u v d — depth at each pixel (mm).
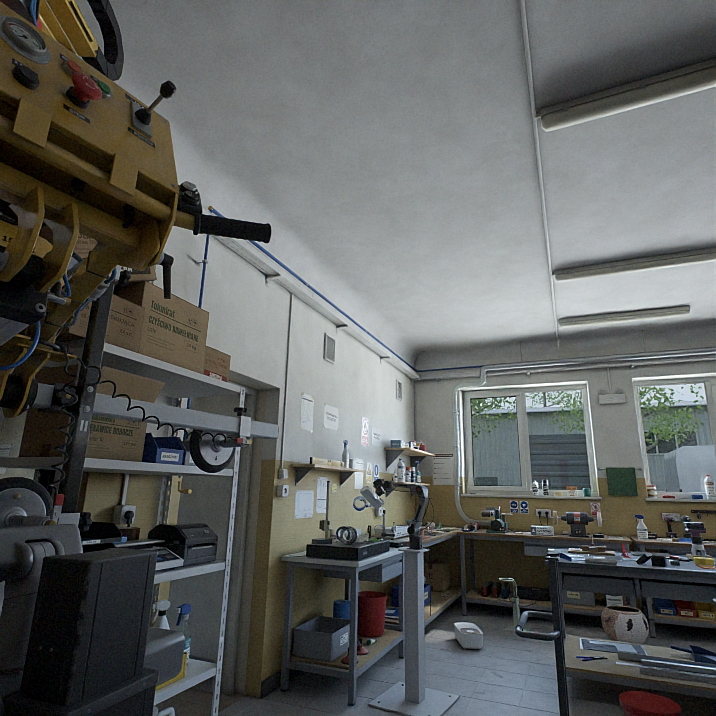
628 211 3390
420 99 2461
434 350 6797
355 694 3086
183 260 2819
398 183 3135
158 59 2262
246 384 3557
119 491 2291
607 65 2245
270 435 1992
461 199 3292
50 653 637
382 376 5756
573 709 3068
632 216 3449
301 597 3691
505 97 2438
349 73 2317
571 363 6008
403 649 3956
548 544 5202
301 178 3105
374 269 4357
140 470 1844
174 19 2067
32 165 673
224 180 3103
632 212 3401
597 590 3333
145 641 734
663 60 2213
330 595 4117
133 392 1884
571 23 2048
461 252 4016
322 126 2658
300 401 3926
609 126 2614
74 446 1310
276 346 3664
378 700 3083
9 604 739
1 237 1161
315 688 3309
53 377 1811
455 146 2790
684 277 4386
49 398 1317
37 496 1394
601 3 1963
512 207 3371
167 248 2709
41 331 1138
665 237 3718
